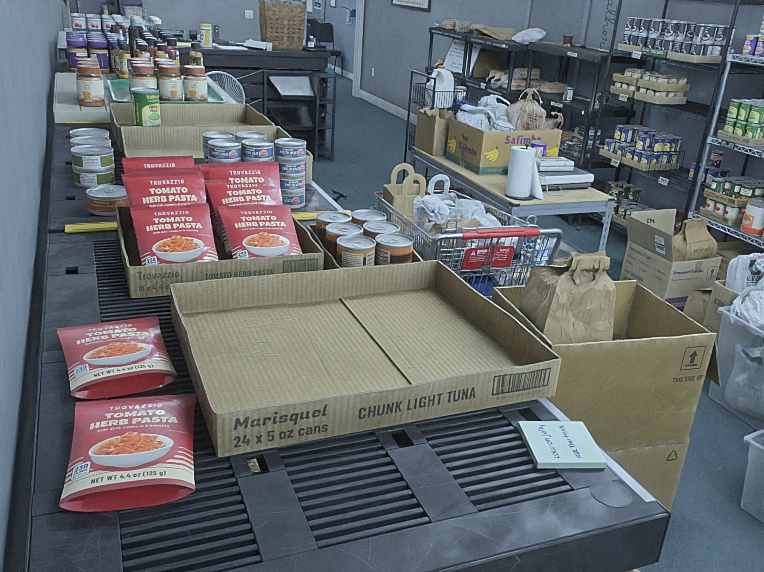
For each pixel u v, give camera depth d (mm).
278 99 8221
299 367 913
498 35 6960
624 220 5593
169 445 719
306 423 771
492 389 858
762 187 4485
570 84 6744
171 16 10370
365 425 803
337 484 730
